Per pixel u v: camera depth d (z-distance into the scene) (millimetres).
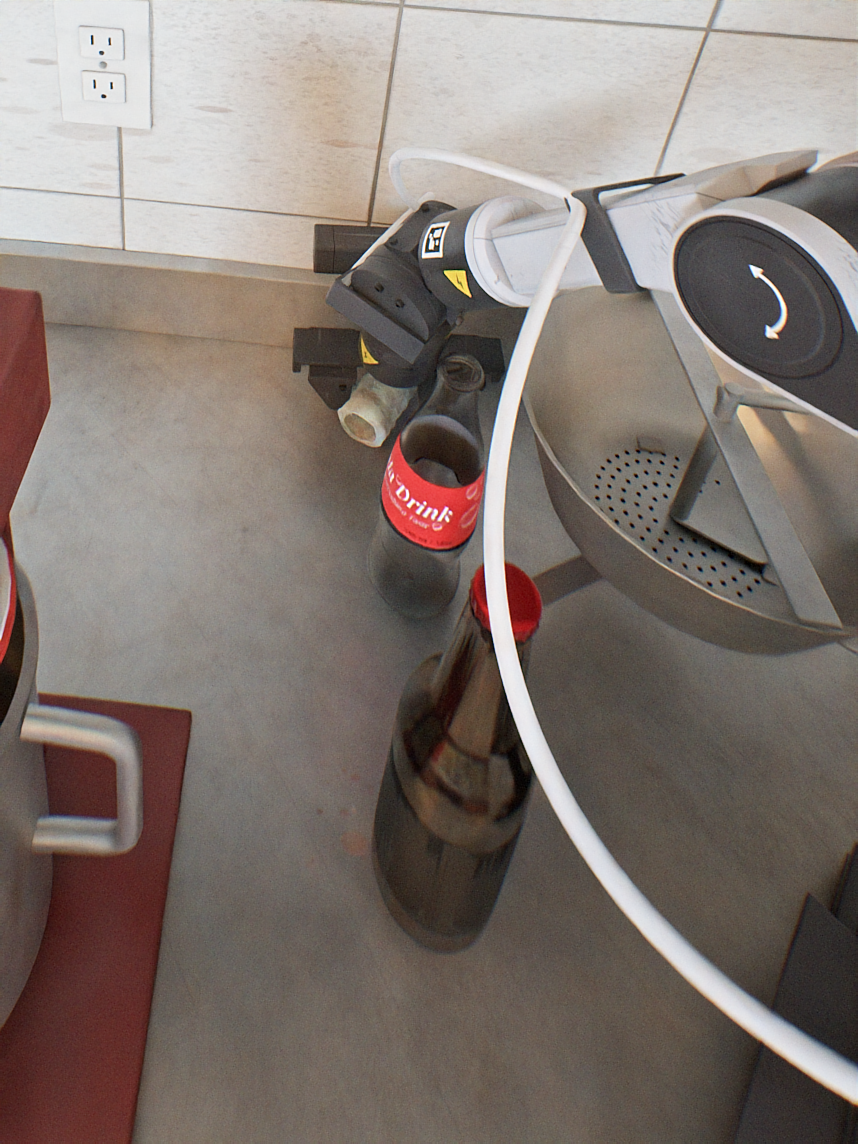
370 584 591
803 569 433
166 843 471
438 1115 414
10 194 727
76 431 679
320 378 633
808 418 564
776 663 571
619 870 258
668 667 563
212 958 445
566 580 527
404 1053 426
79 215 733
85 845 368
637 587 477
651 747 527
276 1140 406
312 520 627
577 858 484
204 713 525
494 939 457
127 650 551
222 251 738
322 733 520
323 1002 436
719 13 589
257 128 670
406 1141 408
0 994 380
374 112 653
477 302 467
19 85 671
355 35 622
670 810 504
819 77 606
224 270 728
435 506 513
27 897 378
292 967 444
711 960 460
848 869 476
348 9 612
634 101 628
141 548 604
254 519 625
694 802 508
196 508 630
